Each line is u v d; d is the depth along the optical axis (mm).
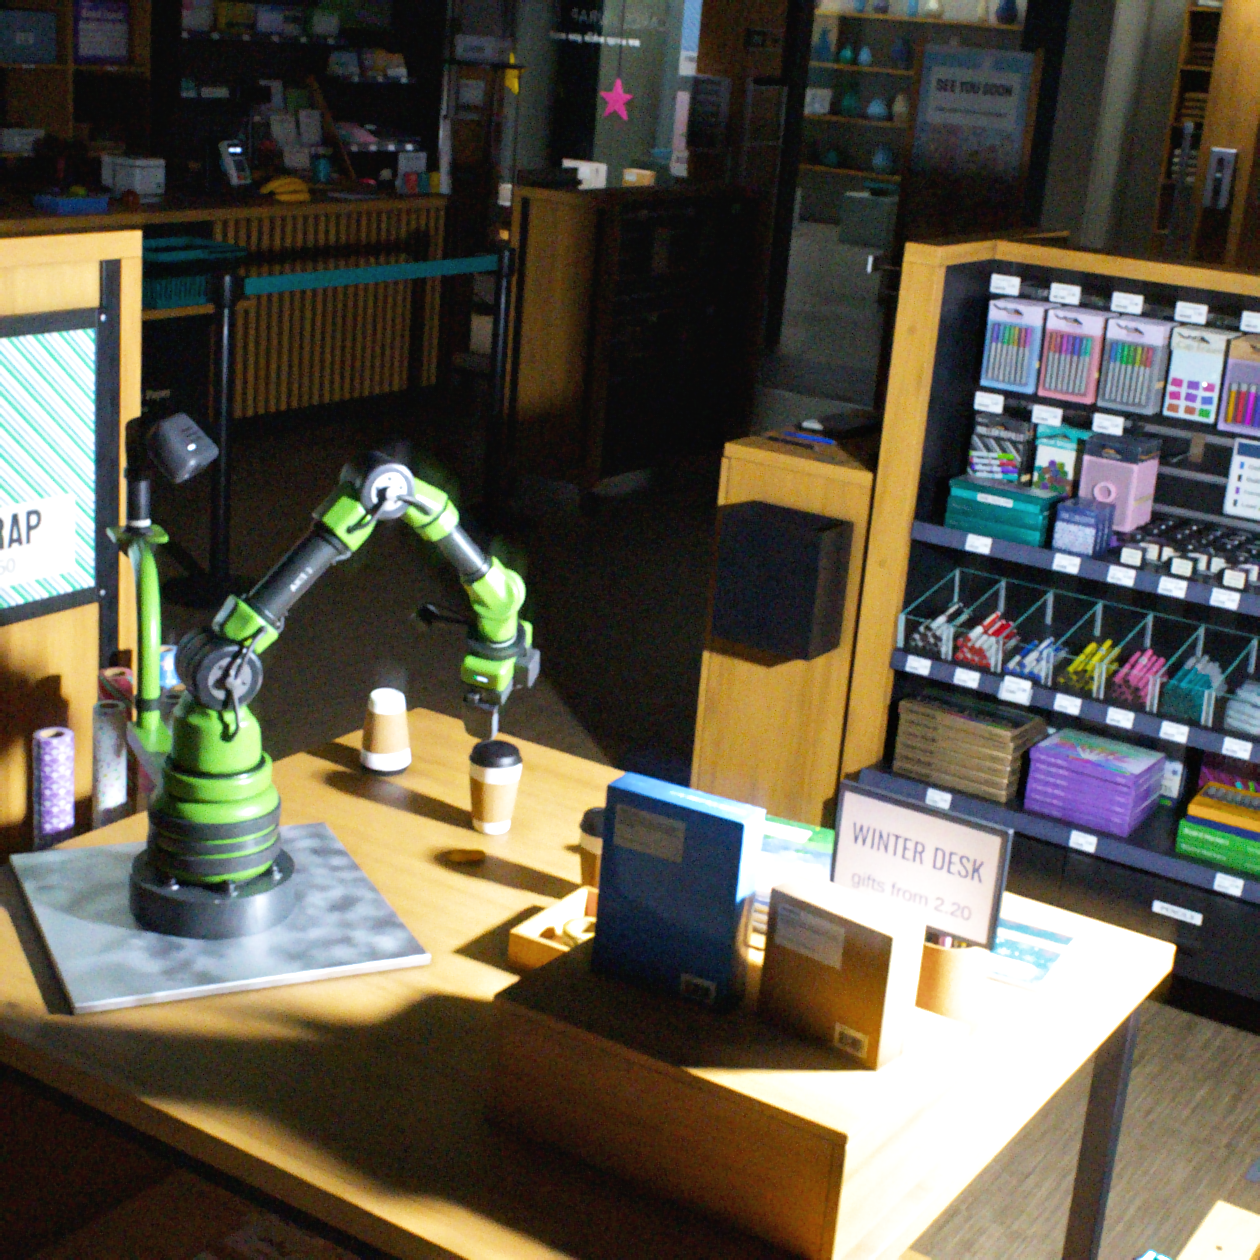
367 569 6181
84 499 2735
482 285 11219
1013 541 3739
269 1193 1747
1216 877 3529
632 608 6007
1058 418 3703
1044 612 3991
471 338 10472
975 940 1806
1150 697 3658
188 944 2090
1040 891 3690
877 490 3810
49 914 2130
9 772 2755
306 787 2554
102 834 2366
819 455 3951
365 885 2261
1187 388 3645
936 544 3950
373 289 8067
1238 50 8717
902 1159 1740
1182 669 3674
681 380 7685
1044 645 3818
